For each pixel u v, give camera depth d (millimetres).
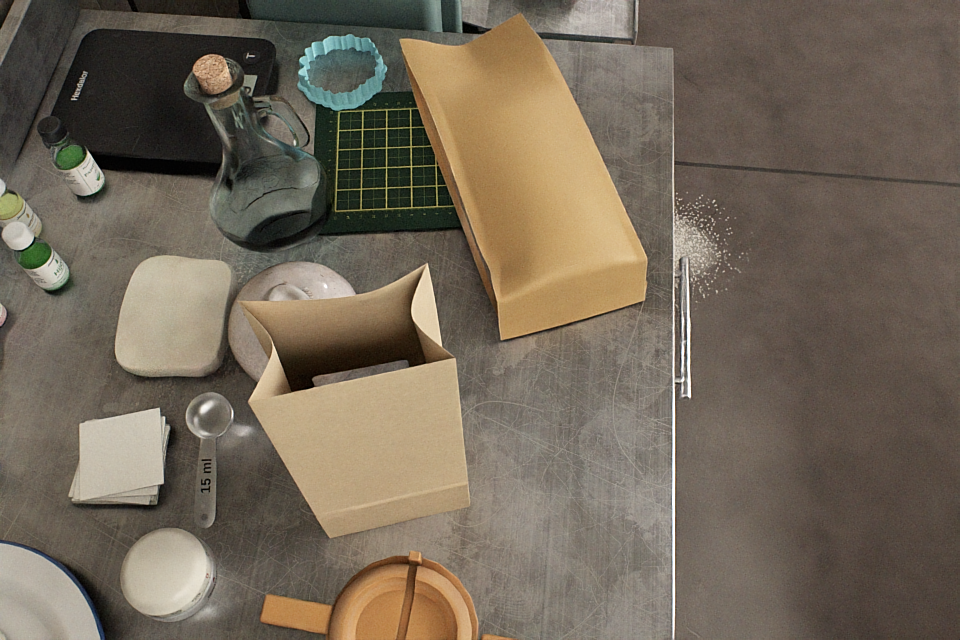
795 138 1988
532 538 732
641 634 696
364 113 937
